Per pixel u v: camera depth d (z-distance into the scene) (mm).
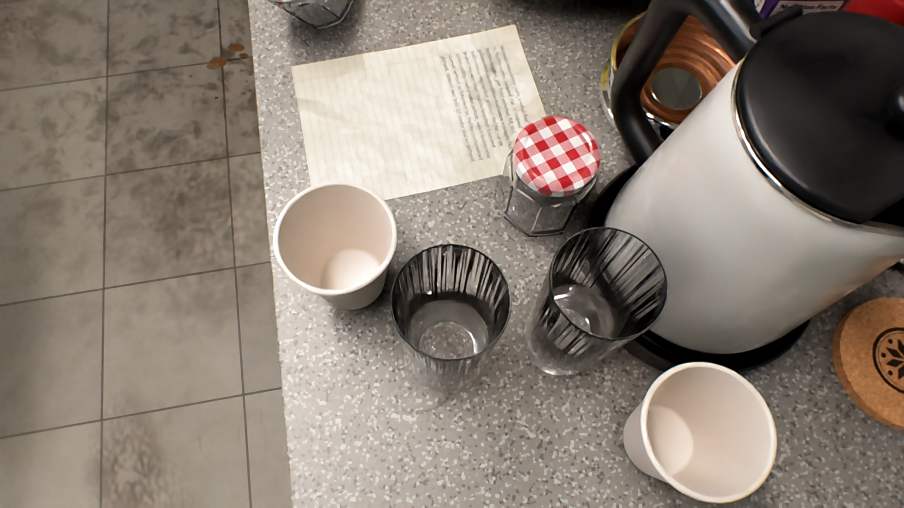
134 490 1257
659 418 443
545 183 419
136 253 1441
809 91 282
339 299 414
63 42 1652
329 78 544
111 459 1277
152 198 1493
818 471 436
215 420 1311
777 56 291
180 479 1267
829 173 269
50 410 1309
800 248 296
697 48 550
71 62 1629
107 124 1564
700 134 323
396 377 452
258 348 1369
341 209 433
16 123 1558
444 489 425
